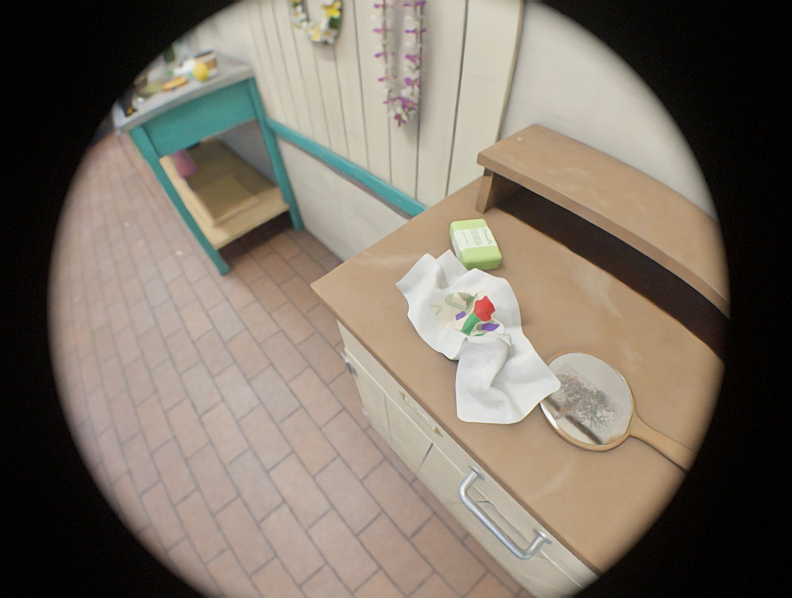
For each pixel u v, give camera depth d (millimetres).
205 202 1655
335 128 917
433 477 696
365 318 383
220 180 1785
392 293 405
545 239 454
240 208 1599
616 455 275
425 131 659
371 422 1038
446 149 646
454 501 681
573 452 281
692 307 371
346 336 493
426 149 690
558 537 245
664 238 308
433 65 537
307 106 959
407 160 762
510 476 273
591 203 344
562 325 366
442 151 658
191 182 1840
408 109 621
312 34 673
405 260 439
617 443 272
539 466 276
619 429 280
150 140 1001
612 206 341
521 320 372
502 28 402
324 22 625
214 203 1642
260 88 1132
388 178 869
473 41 450
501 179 459
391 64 607
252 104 1187
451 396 321
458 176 667
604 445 271
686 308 371
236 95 1120
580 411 294
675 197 355
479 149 582
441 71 533
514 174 393
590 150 421
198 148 2134
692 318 361
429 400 320
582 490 260
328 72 773
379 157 841
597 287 398
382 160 839
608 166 395
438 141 649
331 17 613
